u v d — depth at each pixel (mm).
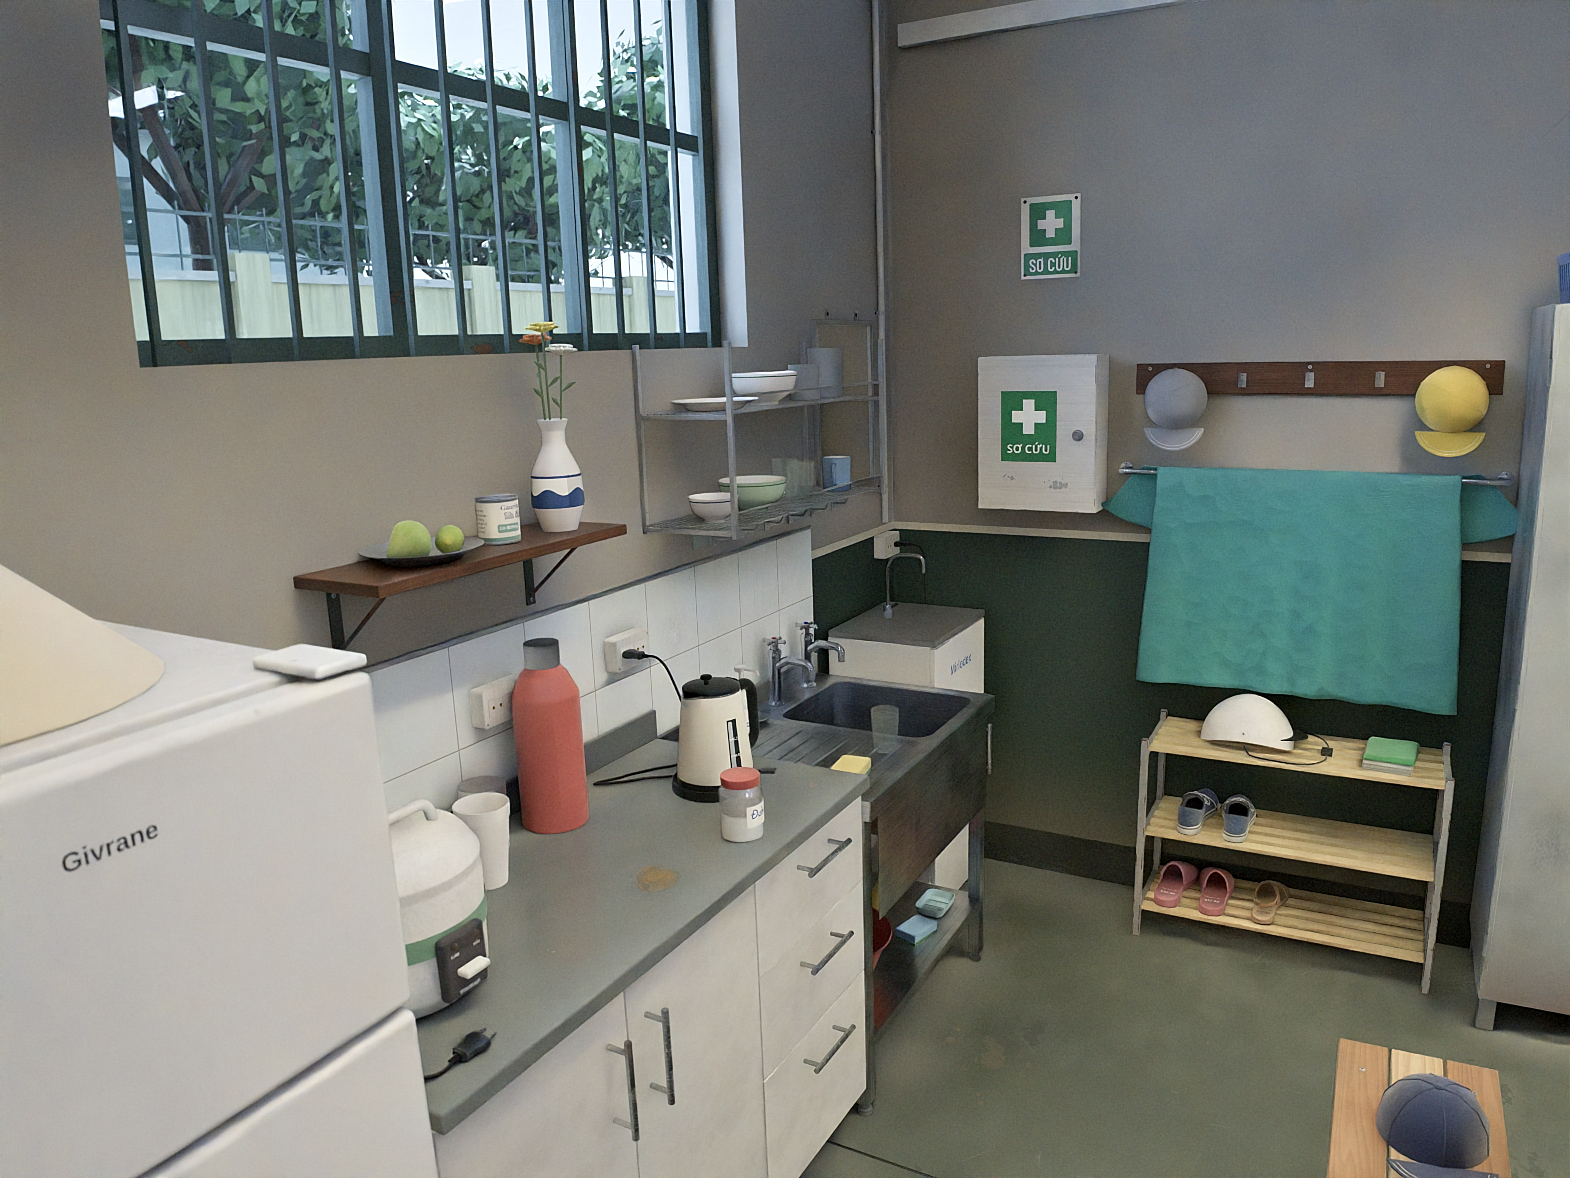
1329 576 2941
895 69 3378
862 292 3362
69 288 1359
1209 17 2914
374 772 1057
